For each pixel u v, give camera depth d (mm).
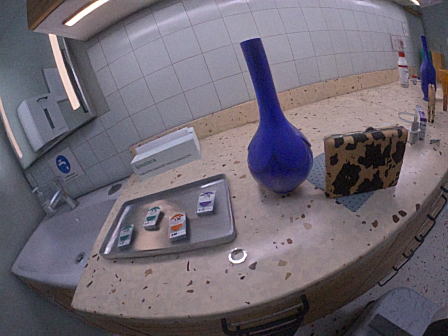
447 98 166
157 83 510
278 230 203
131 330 480
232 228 211
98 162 606
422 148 177
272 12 425
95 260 243
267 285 147
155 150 465
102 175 633
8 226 383
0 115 415
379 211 153
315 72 529
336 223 175
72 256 514
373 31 428
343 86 547
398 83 504
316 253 156
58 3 152
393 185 165
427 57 198
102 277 206
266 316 230
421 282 309
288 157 201
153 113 552
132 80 494
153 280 190
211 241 207
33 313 272
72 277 256
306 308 174
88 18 282
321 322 519
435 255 339
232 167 374
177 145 441
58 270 447
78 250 541
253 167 231
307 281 134
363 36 447
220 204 279
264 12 425
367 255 129
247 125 573
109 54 440
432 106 183
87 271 221
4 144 453
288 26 449
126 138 579
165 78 506
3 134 448
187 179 394
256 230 216
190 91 534
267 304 137
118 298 169
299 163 201
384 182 168
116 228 304
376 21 398
